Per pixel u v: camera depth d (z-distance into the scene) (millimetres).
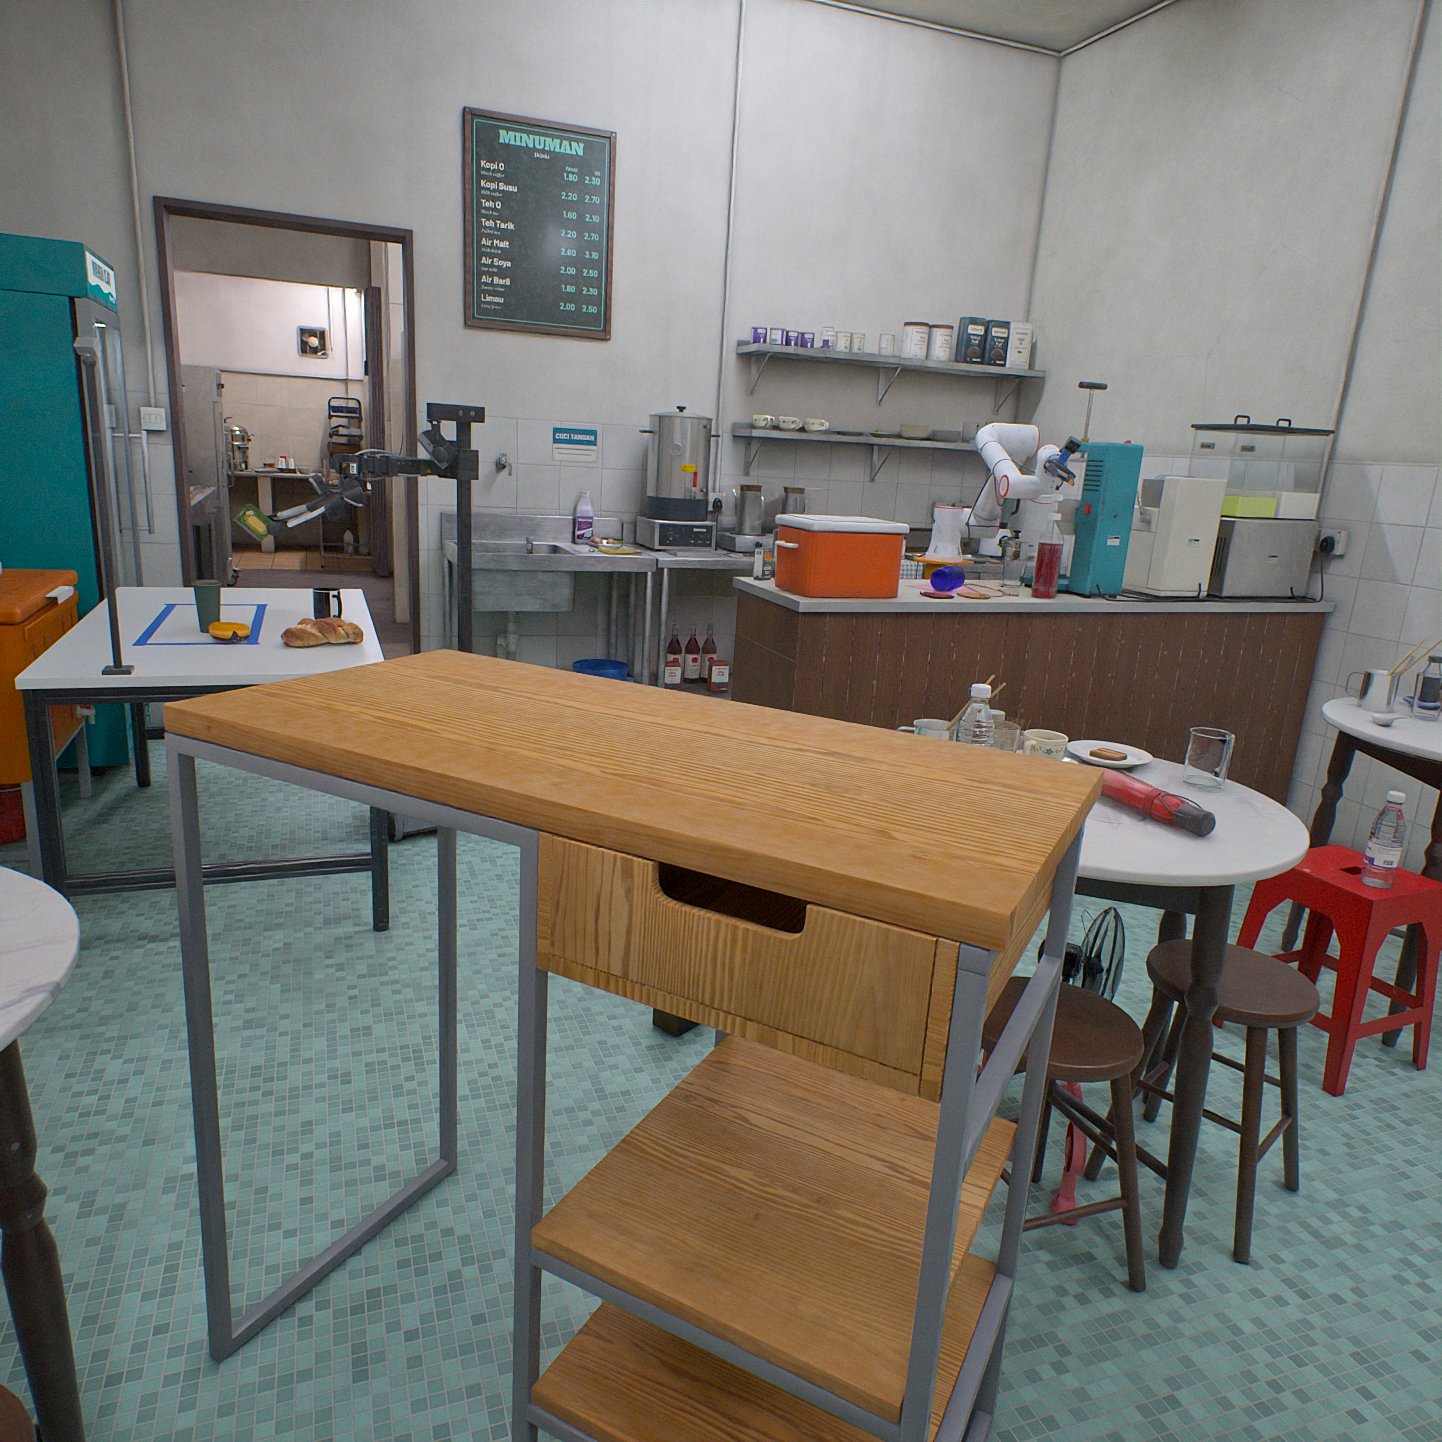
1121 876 1594
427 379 4605
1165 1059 2159
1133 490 3567
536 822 1052
